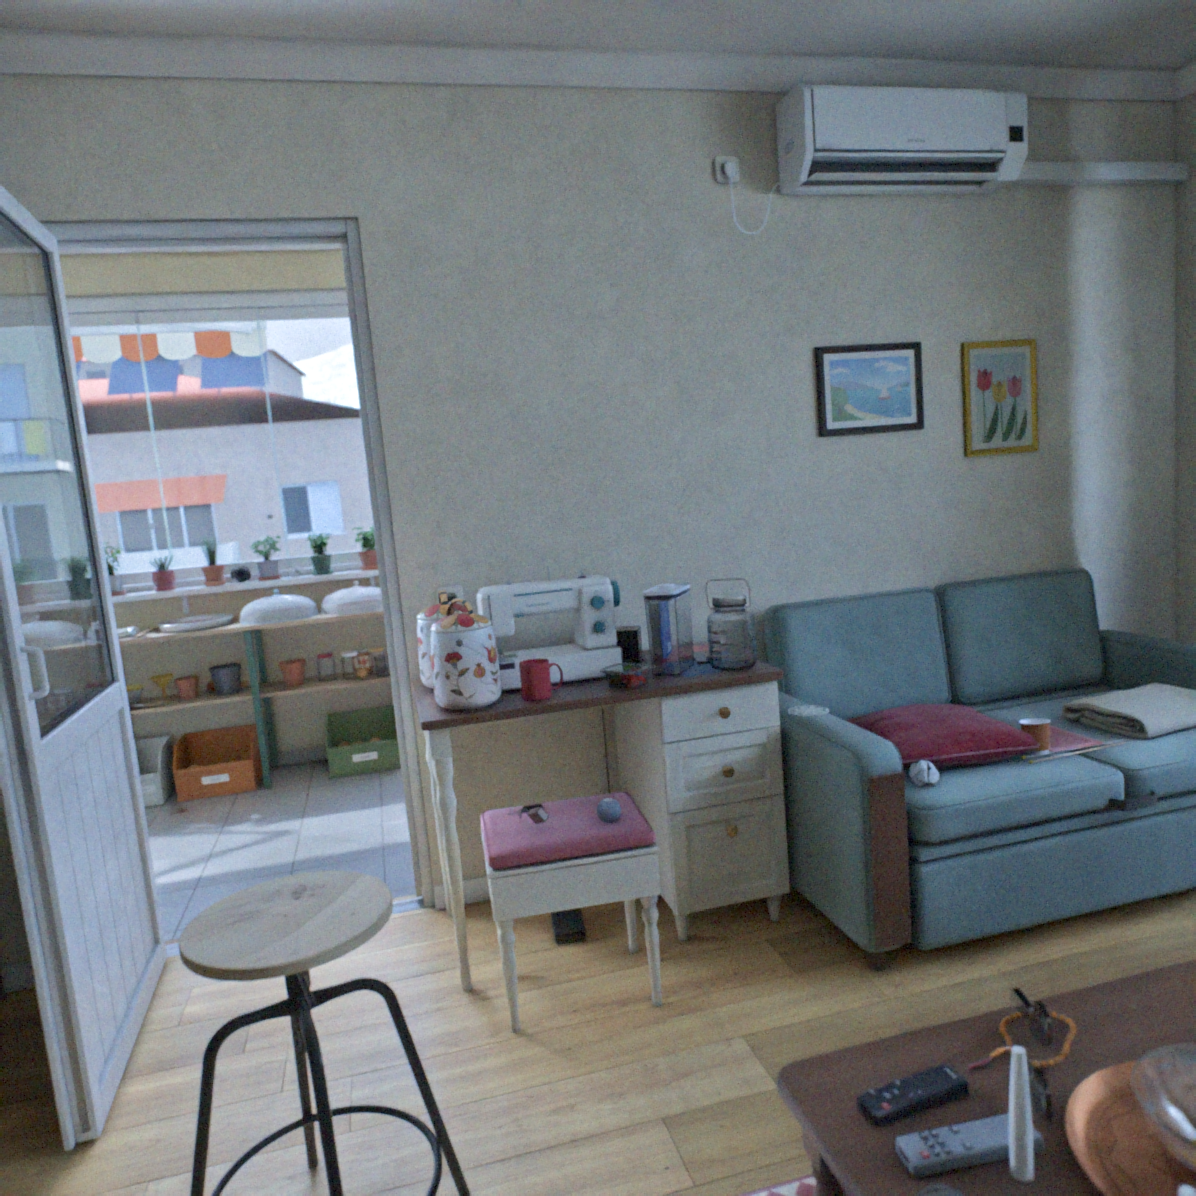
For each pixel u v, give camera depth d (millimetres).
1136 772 2354
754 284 2905
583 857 2137
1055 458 3257
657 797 2524
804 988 2246
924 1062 1256
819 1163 1216
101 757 2300
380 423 2681
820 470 3031
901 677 2962
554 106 2691
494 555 2786
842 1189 1241
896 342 3051
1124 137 3190
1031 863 2305
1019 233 3125
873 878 2187
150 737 4461
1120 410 3305
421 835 2841
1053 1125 1119
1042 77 3026
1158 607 3442
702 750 2436
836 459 3041
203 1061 1437
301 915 1475
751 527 2990
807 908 2654
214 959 1352
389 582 2735
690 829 2460
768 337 2935
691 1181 1660
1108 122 3167
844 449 3045
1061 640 3124
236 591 4490
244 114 2486
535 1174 1709
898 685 2957
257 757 4398
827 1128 1146
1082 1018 1323
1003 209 3100
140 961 2433
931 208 3032
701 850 2468
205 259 4301
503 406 2746
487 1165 1743
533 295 2733
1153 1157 1050
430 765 2727
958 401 3134
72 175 2399
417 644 2591
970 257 3088
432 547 2736
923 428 3090
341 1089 2007
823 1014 2132
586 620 2521
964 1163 1060
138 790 2566
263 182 2516
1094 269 3215
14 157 2362
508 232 2696
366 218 2593
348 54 2486
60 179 2393
